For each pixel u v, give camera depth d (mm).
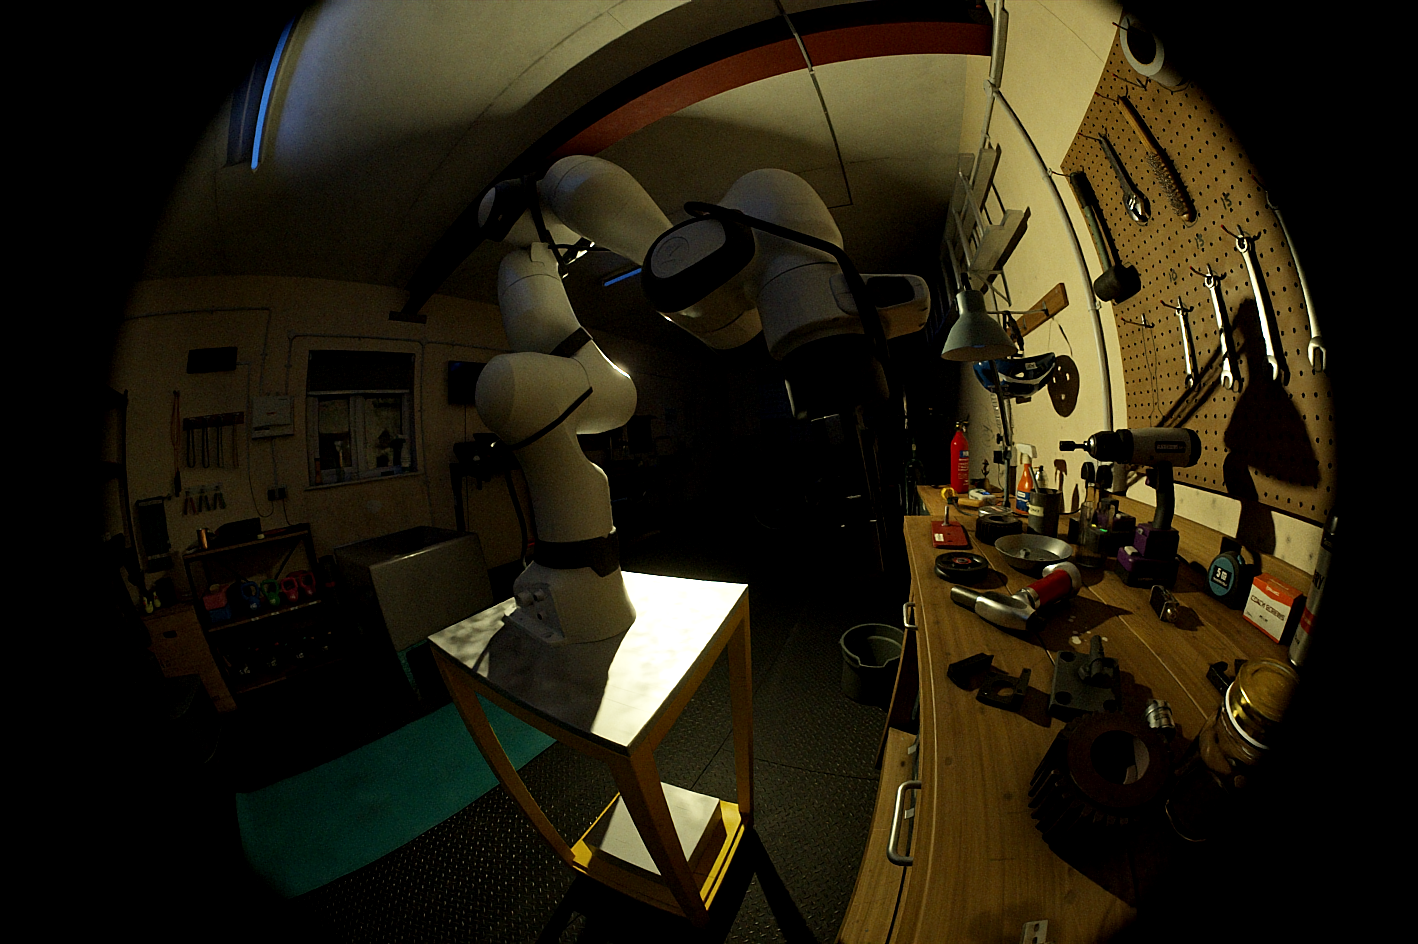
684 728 1142
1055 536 475
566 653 382
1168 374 245
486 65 431
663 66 642
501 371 330
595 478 434
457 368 2131
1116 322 374
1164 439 205
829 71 648
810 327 218
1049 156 369
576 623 410
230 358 572
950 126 777
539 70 542
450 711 1036
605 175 300
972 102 558
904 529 801
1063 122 237
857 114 857
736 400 6729
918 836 116
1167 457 203
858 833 576
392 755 664
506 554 2650
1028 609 259
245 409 746
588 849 481
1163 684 88
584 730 251
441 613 1300
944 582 432
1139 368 329
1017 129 412
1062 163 323
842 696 1241
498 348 2548
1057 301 620
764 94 806
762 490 3833
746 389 6610
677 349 4911
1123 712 99
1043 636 243
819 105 840
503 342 2607
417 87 373
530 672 333
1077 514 582
